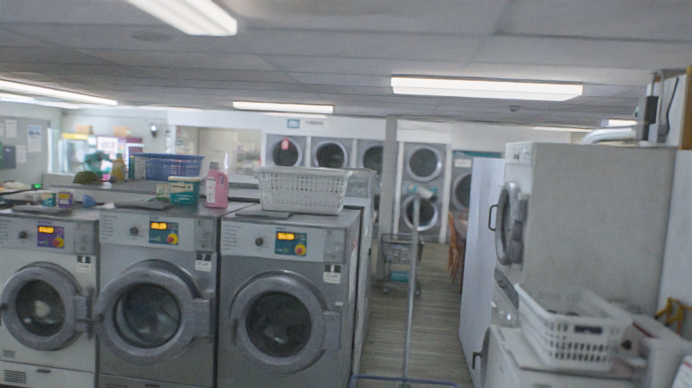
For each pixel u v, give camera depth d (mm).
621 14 1662
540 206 2553
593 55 2314
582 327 2106
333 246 2610
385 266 6208
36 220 2859
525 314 2341
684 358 1849
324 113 6980
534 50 2290
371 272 7266
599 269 2543
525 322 2351
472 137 9589
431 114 6330
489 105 4822
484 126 9541
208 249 2741
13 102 11183
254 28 2176
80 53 3120
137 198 3532
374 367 4078
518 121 6490
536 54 2373
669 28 1790
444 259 8463
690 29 1784
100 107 12035
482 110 5391
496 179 3520
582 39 2022
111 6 1947
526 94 3202
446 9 1728
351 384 2341
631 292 2533
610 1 1536
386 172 6741
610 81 3011
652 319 2266
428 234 10013
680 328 2274
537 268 2583
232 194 3618
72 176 8518
